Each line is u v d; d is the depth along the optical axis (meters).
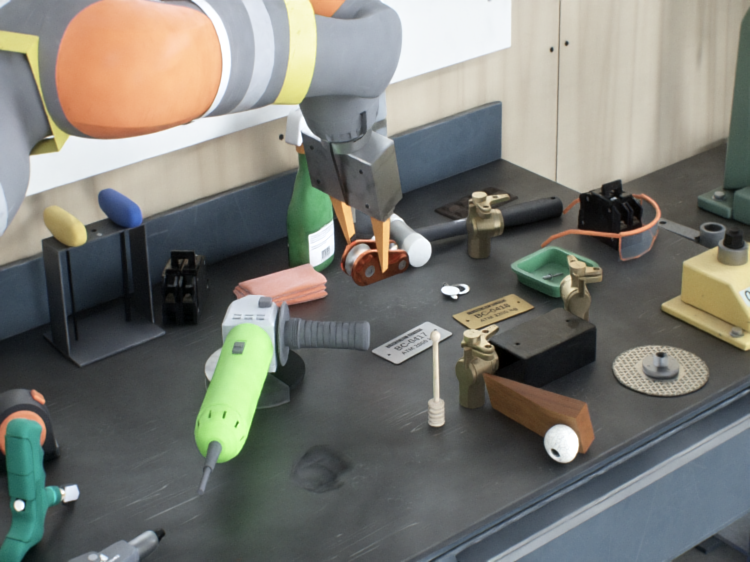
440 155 2.527
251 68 1.637
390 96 2.445
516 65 2.606
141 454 1.834
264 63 1.653
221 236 2.286
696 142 2.979
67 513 1.731
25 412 1.788
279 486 1.766
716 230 2.597
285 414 1.905
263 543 1.670
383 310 2.142
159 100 1.467
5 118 1.405
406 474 1.781
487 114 2.570
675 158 2.951
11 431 1.623
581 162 2.780
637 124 2.851
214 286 2.222
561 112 2.709
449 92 2.524
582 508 1.842
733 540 2.571
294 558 1.645
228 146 2.270
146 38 1.452
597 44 2.720
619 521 1.957
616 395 1.923
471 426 1.869
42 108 1.493
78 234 1.973
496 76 2.583
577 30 2.677
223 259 2.301
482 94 2.574
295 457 1.819
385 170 1.928
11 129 1.404
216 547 1.666
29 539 1.650
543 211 2.376
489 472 1.780
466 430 1.861
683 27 2.857
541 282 2.154
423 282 2.215
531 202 2.383
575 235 2.341
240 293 2.177
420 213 2.429
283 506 1.731
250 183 2.305
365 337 1.909
